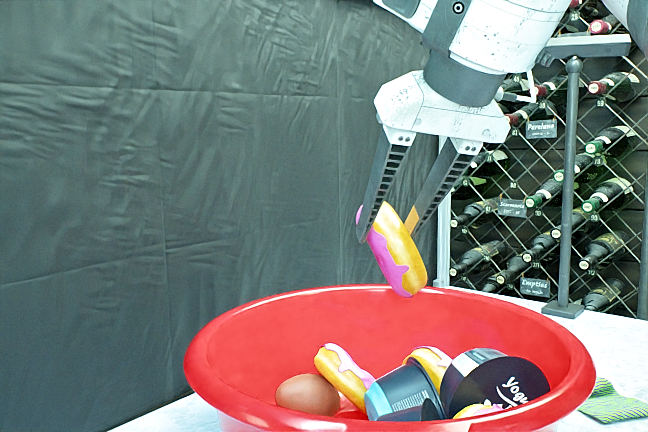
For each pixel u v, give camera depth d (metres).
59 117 0.621
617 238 1.456
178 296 0.763
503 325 0.690
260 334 0.708
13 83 0.580
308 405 0.662
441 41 0.411
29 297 0.608
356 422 0.419
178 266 0.759
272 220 0.890
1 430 0.600
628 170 1.636
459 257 1.969
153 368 0.740
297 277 0.942
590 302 1.537
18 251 0.596
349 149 1.017
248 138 0.831
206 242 0.787
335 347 0.678
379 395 0.595
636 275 1.656
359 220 0.564
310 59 0.913
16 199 0.591
